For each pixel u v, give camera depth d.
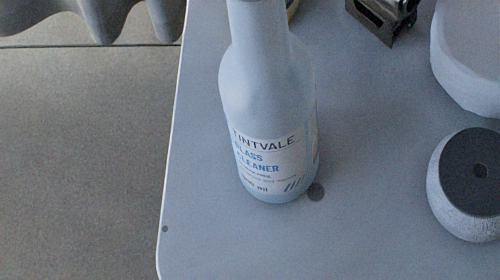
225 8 0.687
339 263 0.573
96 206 1.459
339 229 0.584
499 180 0.554
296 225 0.590
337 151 0.613
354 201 0.593
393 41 0.641
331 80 0.642
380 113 0.624
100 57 1.610
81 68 1.604
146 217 1.437
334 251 0.577
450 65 0.586
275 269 0.576
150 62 1.590
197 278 0.580
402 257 0.569
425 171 0.597
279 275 0.574
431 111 0.619
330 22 0.668
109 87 1.574
